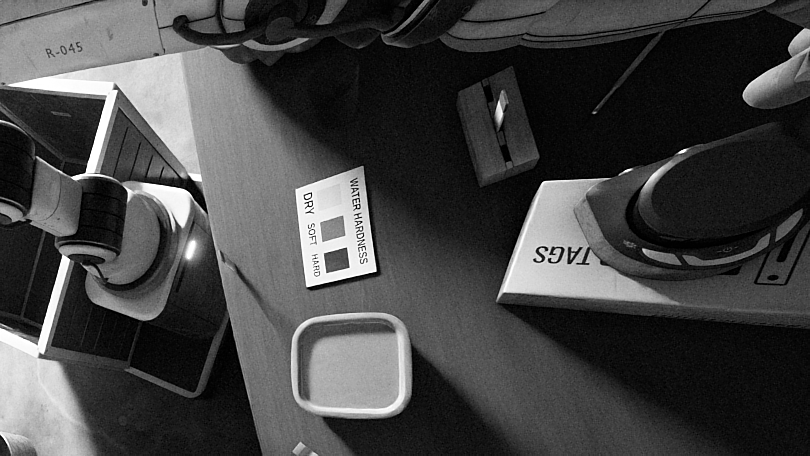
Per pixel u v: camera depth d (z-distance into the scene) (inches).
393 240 26.47
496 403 24.28
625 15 12.93
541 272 22.12
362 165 27.42
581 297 21.60
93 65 17.09
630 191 19.92
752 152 17.94
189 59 32.91
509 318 24.27
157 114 72.20
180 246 43.33
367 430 26.46
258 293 29.53
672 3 12.69
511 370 24.12
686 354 22.11
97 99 48.01
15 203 30.51
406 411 25.74
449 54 26.14
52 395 79.02
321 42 28.96
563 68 24.28
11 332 53.56
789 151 17.68
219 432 64.45
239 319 29.99
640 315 22.65
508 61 25.11
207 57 32.29
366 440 26.46
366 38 14.44
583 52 24.07
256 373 29.30
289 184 29.12
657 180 18.64
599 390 22.96
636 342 22.64
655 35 23.25
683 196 18.38
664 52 23.09
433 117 26.17
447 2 13.46
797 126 21.61
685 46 22.88
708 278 20.38
